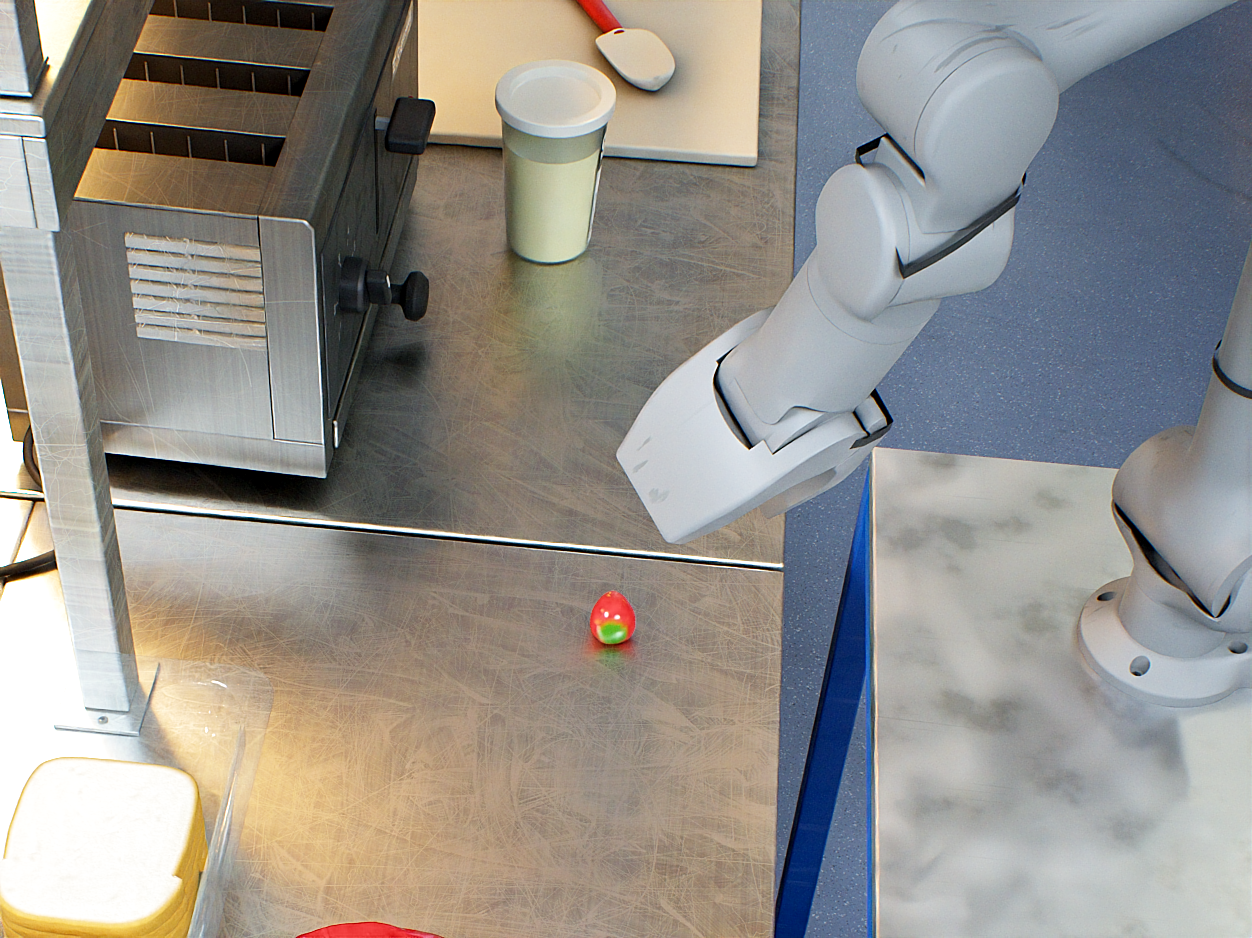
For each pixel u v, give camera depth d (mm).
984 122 885
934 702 1285
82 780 1190
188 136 1321
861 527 1460
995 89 877
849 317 990
